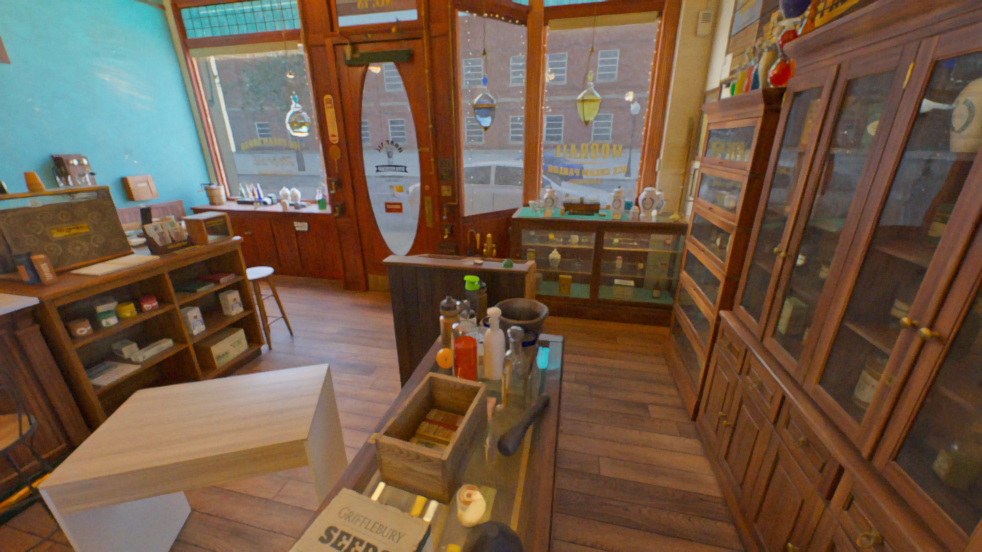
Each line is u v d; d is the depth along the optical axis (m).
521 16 3.753
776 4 2.230
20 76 3.535
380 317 3.875
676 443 2.233
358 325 3.710
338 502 0.671
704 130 3.455
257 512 1.840
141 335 2.592
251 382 1.639
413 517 0.643
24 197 1.954
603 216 3.575
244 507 1.866
